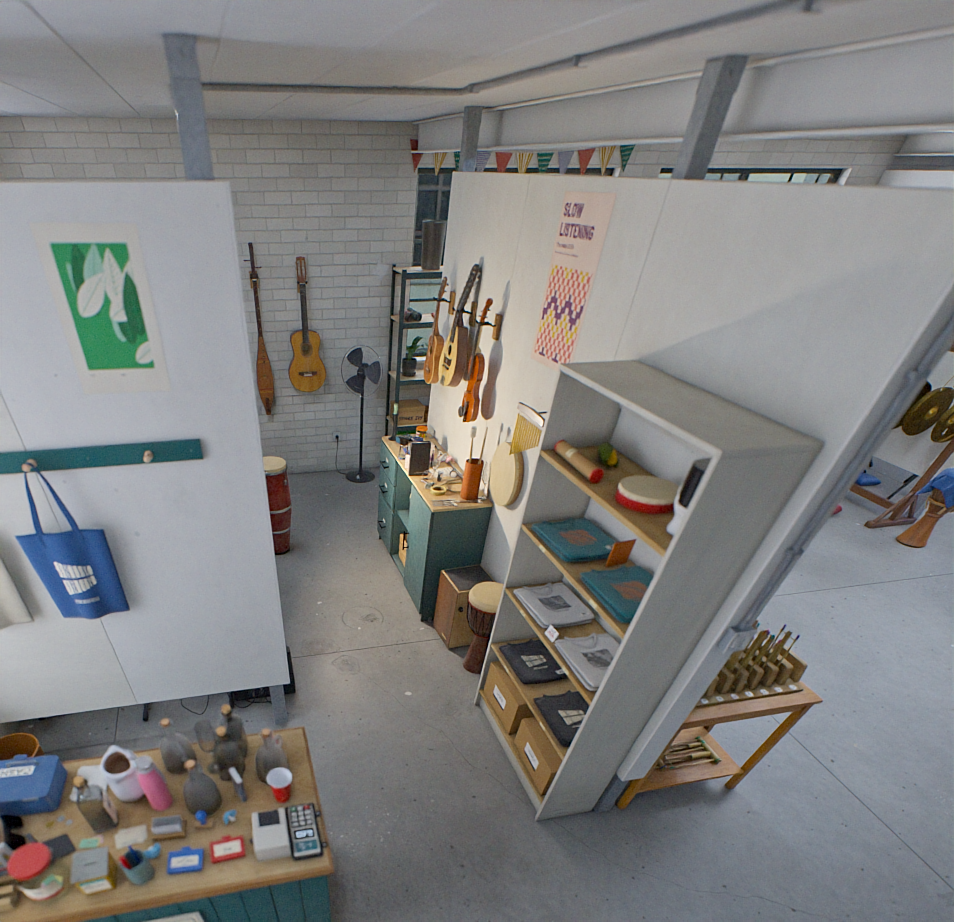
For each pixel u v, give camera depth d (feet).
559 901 8.049
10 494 6.458
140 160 12.803
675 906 7.998
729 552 5.361
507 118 9.644
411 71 5.969
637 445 6.803
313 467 19.043
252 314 15.443
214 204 4.969
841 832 8.885
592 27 4.003
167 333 5.611
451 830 8.896
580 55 5.009
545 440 7.072
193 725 10.541
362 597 13.634
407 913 7.917
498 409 10.145
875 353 4.184
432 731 10.436
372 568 14.605
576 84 6.915
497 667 9.836
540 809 8.794
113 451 6.288
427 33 4.212
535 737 8.821
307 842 5.253
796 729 10.492
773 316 4.900
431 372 12.001
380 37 4.345
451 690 11.244
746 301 5.125
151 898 4.952
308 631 12.647
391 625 12.813
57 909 4.878
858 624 12.880
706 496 4.799
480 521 11.204
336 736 10.343
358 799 9.325
